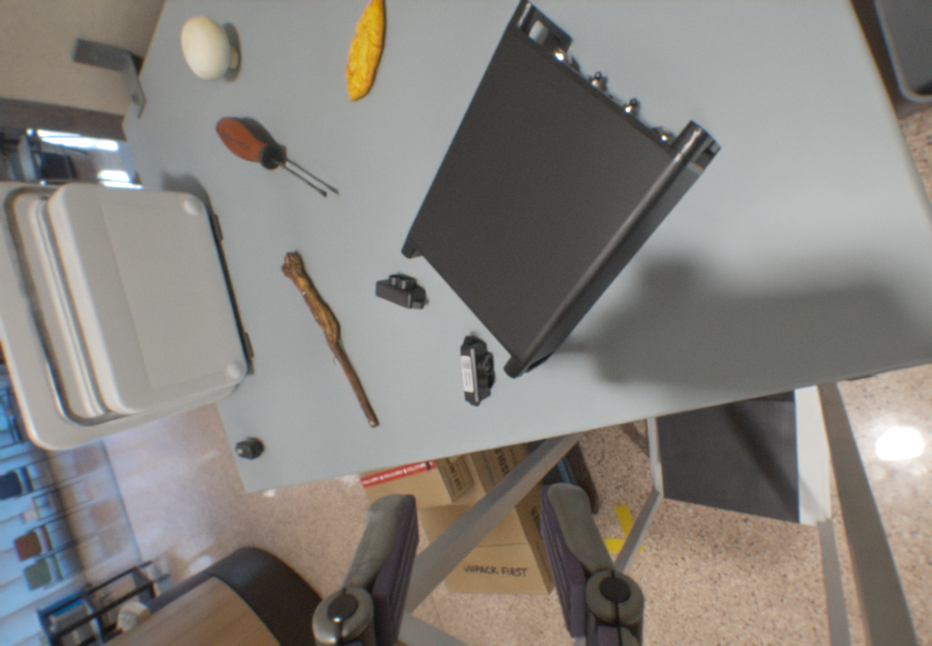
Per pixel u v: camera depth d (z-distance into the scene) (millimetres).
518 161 173
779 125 155
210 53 323
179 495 4214
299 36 300
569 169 162
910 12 830
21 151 3507
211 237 415
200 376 386
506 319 191
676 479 1031
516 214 178
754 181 163
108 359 330
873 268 147
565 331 200
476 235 192
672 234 183
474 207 190
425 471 1111
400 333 295
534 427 244
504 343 194
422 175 258
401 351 298
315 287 344
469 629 1983
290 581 2892
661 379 197
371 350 317
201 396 425
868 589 327
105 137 565
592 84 162
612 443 1385
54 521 9238
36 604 8689
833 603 749
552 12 195
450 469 1106
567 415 230
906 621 296
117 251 347
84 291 326
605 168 154
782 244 161
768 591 1190
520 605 1762
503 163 178
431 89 242
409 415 306
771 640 1209
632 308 199
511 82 169
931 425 930
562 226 168
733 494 960
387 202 279
